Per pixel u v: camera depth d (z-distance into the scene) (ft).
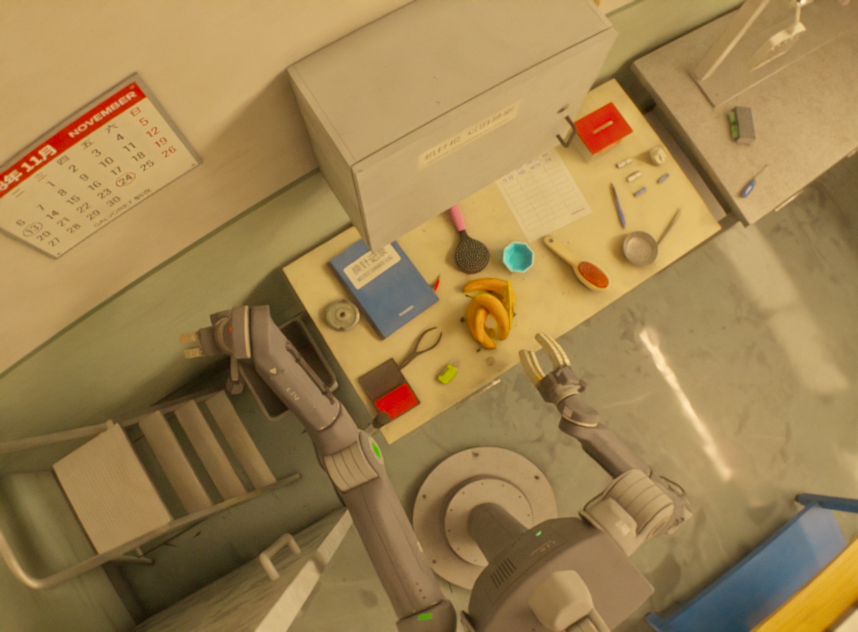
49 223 3.178
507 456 8.050
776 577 7.318
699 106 6.088
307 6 2.909
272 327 3.703
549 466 8.188
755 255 8.635
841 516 8.063
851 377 8.374
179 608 6.483
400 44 3.304
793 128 6.075
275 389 3.866
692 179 8.036
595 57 3.502
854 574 5.744
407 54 3.294
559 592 3.095
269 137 3.863
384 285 5.938
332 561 7.989
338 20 3.156
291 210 5.087
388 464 8.183
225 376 8.336
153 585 7.905
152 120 2.979
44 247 3.345
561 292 5.985
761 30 6.260
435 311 5.951
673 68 6.151
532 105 3.689
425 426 8.258
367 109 3.243
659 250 6.055
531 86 3.399
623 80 6.816
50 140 2.616
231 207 4.421
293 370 3.810
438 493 7.977
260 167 4.146
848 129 6.094
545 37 3.319
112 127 2.830
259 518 8.064
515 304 5.966
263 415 8.264
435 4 3.345
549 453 8.213
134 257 4.200
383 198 3.738
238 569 7.495
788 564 7.343
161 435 6.321
